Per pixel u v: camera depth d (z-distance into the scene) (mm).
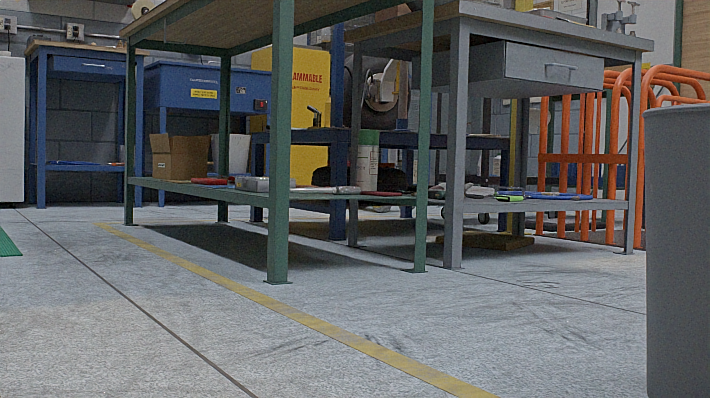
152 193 4585
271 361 1045
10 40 4052
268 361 1045
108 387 901
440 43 2432
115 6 4378
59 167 3783
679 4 3285
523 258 2293
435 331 1262
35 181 4178
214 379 951
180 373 972
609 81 3062
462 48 1976
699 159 789
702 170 787
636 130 2451
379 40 2325
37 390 878
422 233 1934
